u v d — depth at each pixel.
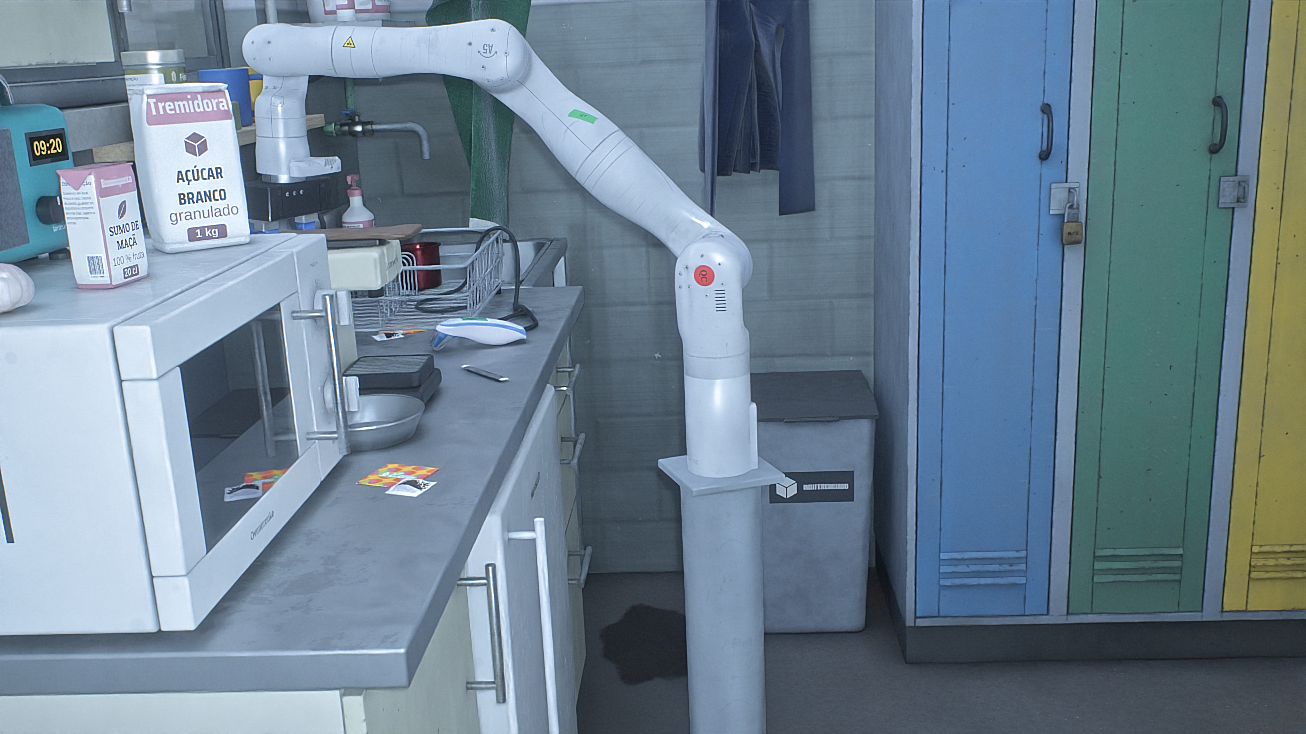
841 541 2.841
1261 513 2.610
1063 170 2.445
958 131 2.435
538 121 1.737
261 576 1.145
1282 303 2.493
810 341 3.112
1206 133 2.414
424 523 1.254
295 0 2.614
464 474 1.393
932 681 2.680
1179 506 2.614
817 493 2.807
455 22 2.939
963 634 2.734
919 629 2.736
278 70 1.717
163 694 1.015
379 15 2.577
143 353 0.949
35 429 0.970
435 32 1.686
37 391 0.961
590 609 3.094
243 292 1.136
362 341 2.054
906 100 2.479
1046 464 2.604
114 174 1.091
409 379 1.636
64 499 0.984
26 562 1.000
